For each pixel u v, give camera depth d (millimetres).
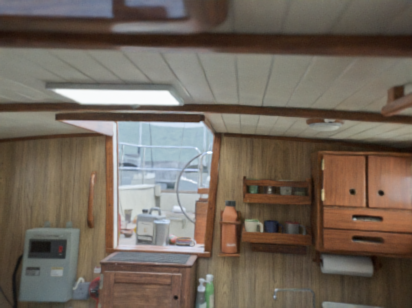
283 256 2139
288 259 2136
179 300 1921
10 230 2296
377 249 1877
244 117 1578
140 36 659
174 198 5235
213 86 1048
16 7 578
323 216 1912
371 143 2087
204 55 778
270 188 2099
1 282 2278
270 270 2140
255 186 2109
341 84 942
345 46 625
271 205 2165
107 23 577
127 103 1269
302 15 563
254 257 2153
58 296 2139
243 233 2045
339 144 2150
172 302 1924
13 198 2308
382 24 584
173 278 1932
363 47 623
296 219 2147
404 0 510
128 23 572
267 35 638
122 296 1955
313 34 631
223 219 2105
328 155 1929
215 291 2160
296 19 578
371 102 1132
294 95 1096
